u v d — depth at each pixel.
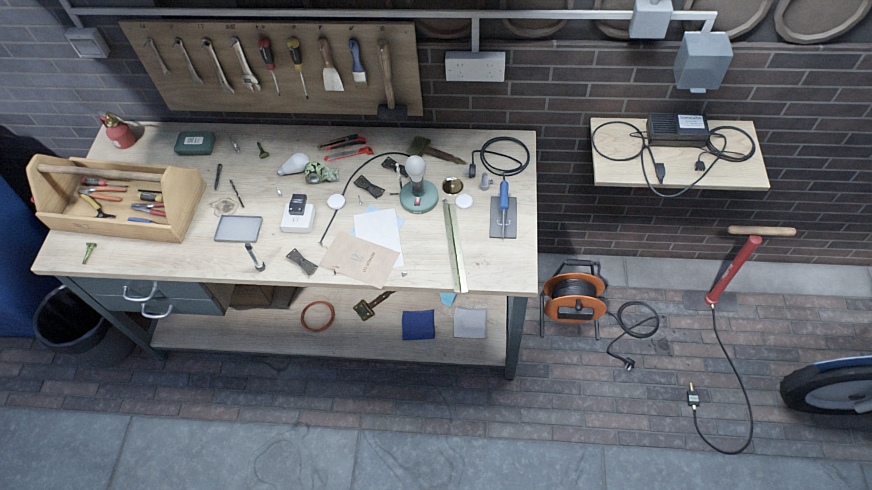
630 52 1.725
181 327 2.398
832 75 1.739
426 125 2.045
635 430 2.261
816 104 1.836
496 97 1.912
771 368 2.357
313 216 1.860
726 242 2.501
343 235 1.824
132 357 2.513
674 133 1.821
